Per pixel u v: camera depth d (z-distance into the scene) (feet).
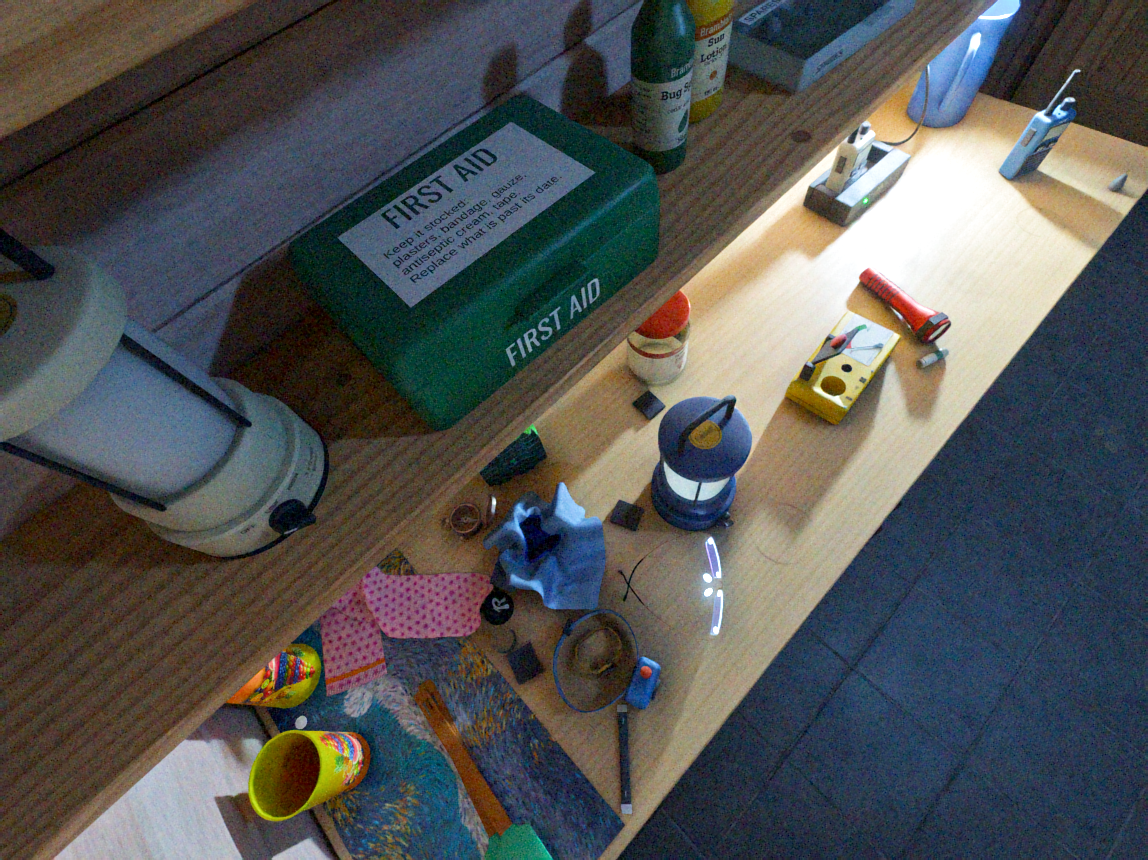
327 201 1.412
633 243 1.346
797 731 4.432
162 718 1.085
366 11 1.211
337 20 1.181
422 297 1.132
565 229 1.178
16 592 1.258
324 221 1.290
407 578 2.463
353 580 1.216
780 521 2.388
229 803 1.822
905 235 3.058
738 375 2.763
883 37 1.849
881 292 2.809
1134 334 5.721
